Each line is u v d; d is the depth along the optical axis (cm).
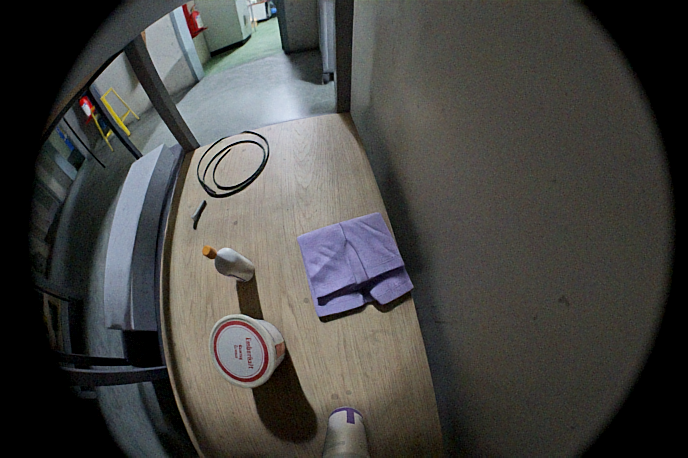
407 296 35.6
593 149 5.7
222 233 39.5
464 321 26.9
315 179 45.6
